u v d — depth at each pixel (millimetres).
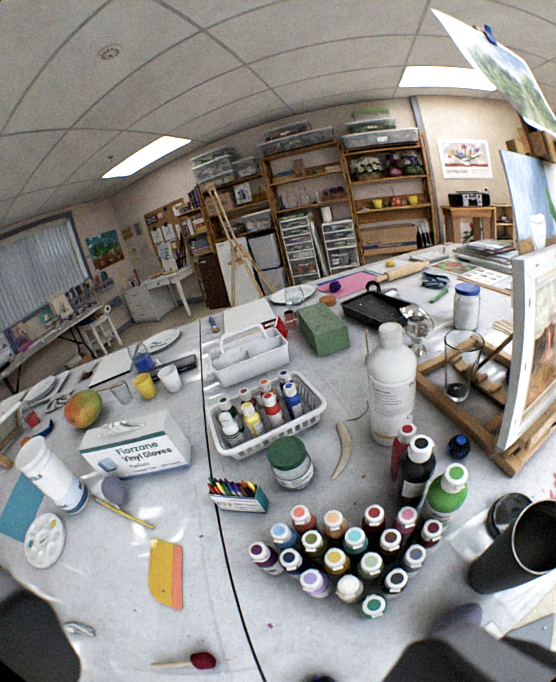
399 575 195
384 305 969
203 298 3922
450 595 191
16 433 704
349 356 778
